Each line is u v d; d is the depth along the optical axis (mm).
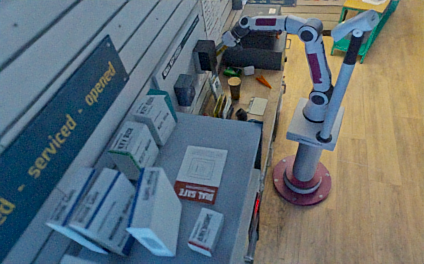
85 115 772
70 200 656
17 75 577
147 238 643
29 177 630
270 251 2029
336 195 2229
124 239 757
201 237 746
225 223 811
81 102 750
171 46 1226
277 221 2161
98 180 682
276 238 2081
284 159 2452
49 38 636
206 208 849
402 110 2675
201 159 958
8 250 610
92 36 779
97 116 821
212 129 1045
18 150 594
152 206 617
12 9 548
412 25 3485
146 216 604
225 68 2015
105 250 781
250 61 2025
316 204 2204
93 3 750
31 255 682
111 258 791
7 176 579
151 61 1095
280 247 2037
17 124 593
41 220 694
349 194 2220
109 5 812
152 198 629
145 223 594
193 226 818
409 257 1893
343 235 2032
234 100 1846
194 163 952
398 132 2524
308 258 1966
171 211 750
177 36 1271
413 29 3432
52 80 673
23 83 592
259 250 2044
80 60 736
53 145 681
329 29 3494
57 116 679
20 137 594
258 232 1966
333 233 2050
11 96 571
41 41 618
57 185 726
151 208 614
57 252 763
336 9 3276
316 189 2236
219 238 786
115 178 679
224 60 2163
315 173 2225
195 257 762
